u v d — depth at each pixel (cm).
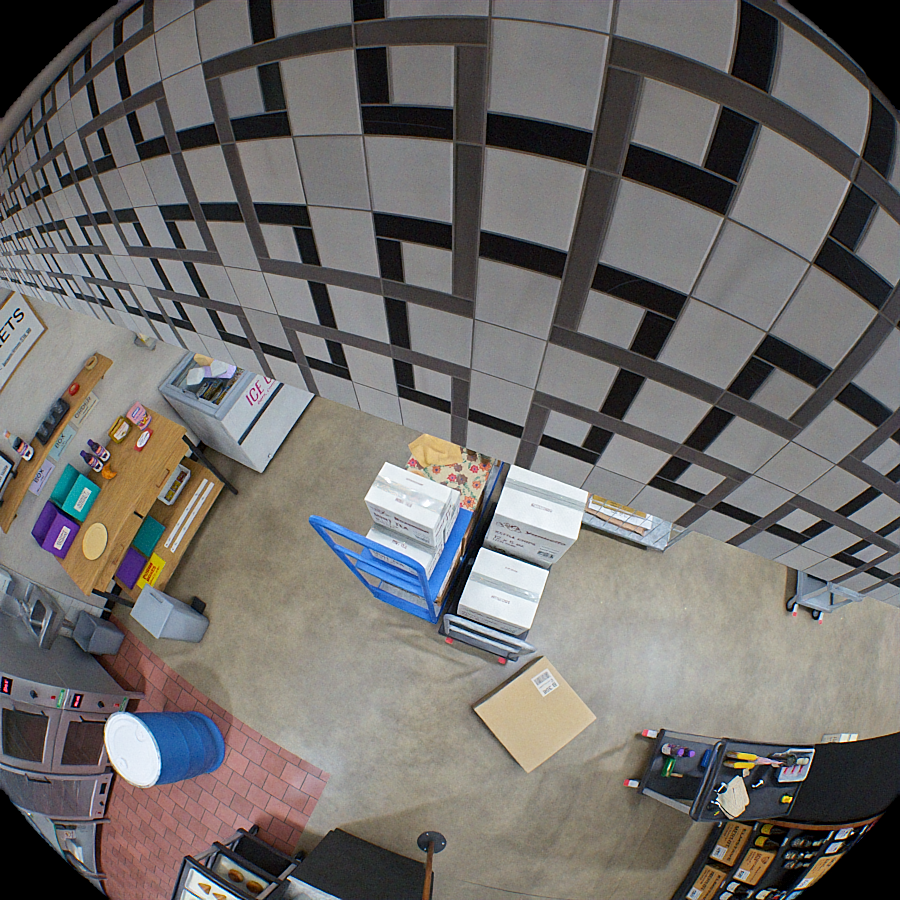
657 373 14.7
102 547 174.1
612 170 9.2
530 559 215.3
